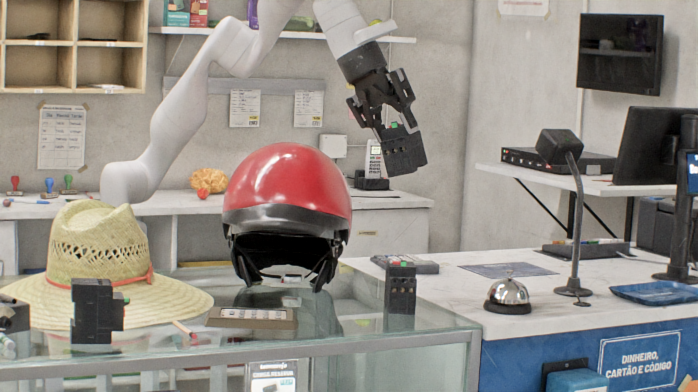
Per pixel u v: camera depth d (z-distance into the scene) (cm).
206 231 364.7
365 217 351.5
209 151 362.4
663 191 296.1
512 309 189.3
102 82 341.5
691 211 221.9
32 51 329.9
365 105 187.7
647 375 201.2
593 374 188.7
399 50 389.0
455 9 396.9
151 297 177.4
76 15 312.0
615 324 194.2
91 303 157.6
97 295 157.7
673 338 202.9
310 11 371.4
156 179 232.0
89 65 338.8
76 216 179.1
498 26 386.4
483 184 397.7
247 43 207.9
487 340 183.2
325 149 377.0
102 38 339.4
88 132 342.8
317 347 168.8
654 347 200.9
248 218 188.4
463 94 403.6
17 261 304.6
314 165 193.5
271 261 211.4
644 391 201.8
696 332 205.9
